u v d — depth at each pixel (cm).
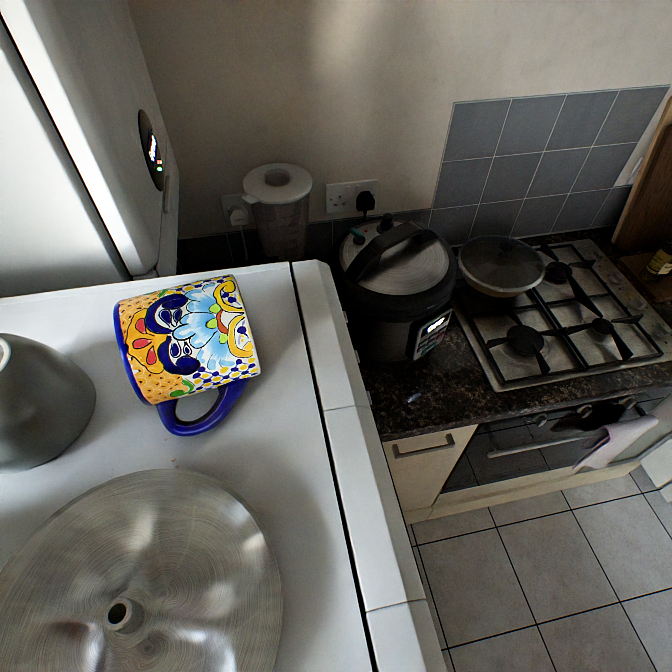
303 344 41.9
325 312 44.6
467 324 121.1
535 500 181.5
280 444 35.4
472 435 120.8
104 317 43.7
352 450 35.2
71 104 39.7
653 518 177.6
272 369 40.0
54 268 52.5
